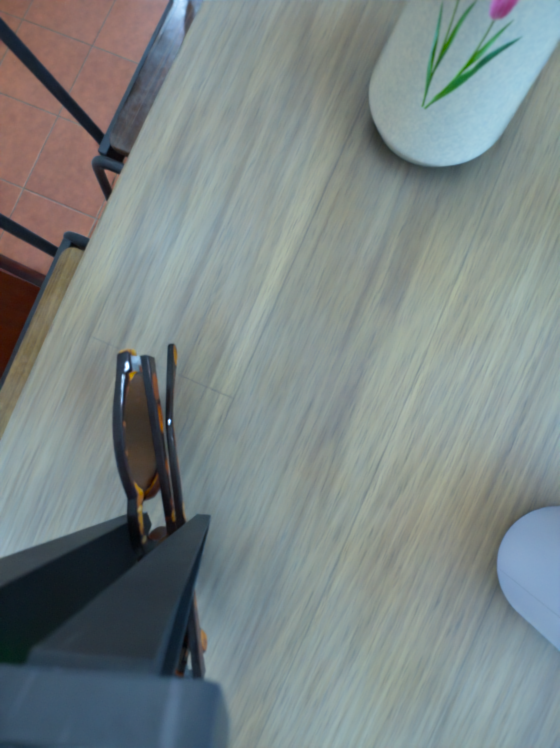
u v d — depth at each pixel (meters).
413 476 0.165
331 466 0.165
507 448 0.165
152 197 0.169
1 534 0.165
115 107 0.936
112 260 0.168
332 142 0.169
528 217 0.168
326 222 0.168
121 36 0.941
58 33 0.942
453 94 0.125
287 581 0.164
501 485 0.165
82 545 0.093
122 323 0.167
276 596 0.164
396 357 0.167
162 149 0.169
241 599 0.164
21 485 0.165
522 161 0.169
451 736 0.162
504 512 0.165
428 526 0.165
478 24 0.104
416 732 0.162
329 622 0.164
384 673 0.163
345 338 0.167
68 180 0.931
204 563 0.164
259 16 0.171
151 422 0.127
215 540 0.165
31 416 0.166
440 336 0.167
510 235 0.168
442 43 0.114
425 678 0.163
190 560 0.085
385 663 0.163
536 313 0.167
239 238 0.168
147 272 0.168
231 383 0.166
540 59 0.115
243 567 0.164
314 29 0.171
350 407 0.166
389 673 0.163
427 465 0.165
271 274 0.168
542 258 0.168
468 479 0.165
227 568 0.164
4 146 0.934
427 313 0.167
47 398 0.166
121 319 0.167
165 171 0.169
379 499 0.165
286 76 0.170
